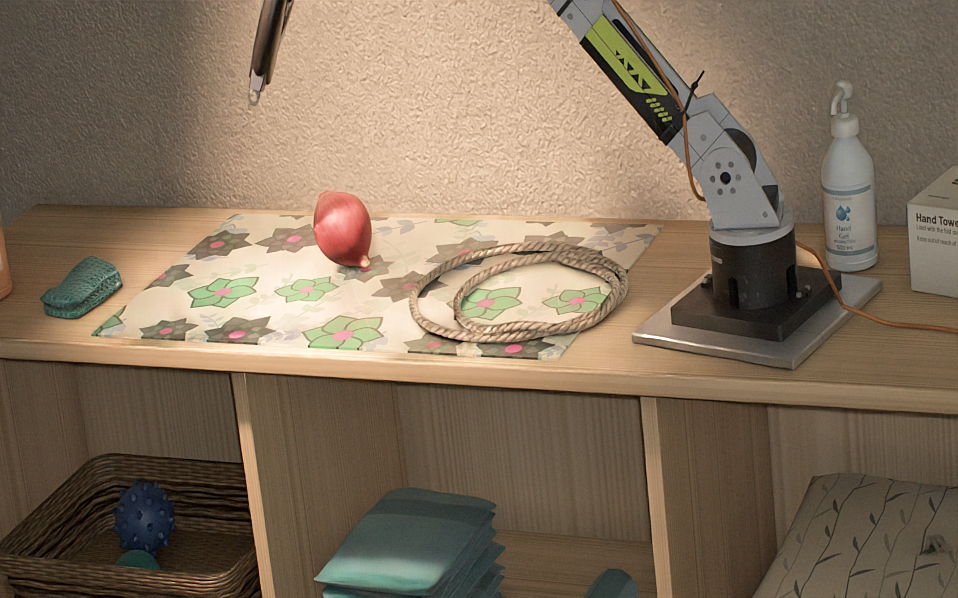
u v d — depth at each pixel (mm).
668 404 2543
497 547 2901
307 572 2877
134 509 3100
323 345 2663
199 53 3075
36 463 3228
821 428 2850
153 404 3269
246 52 3044
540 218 2925
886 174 2729
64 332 2820
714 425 2688
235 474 3145
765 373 2437
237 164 3103
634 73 2478
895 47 2678
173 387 3245
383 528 2847
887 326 2495
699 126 2486
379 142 3002
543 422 3012
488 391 3033
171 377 3241
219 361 2707
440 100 2946
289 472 2828
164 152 3146
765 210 2493
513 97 2902
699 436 2640
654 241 2803
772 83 2754
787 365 2434
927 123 2690
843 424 2836
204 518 3185
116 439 3316
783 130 2766
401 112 2975
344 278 2835
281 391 2805
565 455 3014
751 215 2498
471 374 2570
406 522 2851
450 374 2581
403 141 2986
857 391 2383
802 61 2730
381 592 2779
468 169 2959
